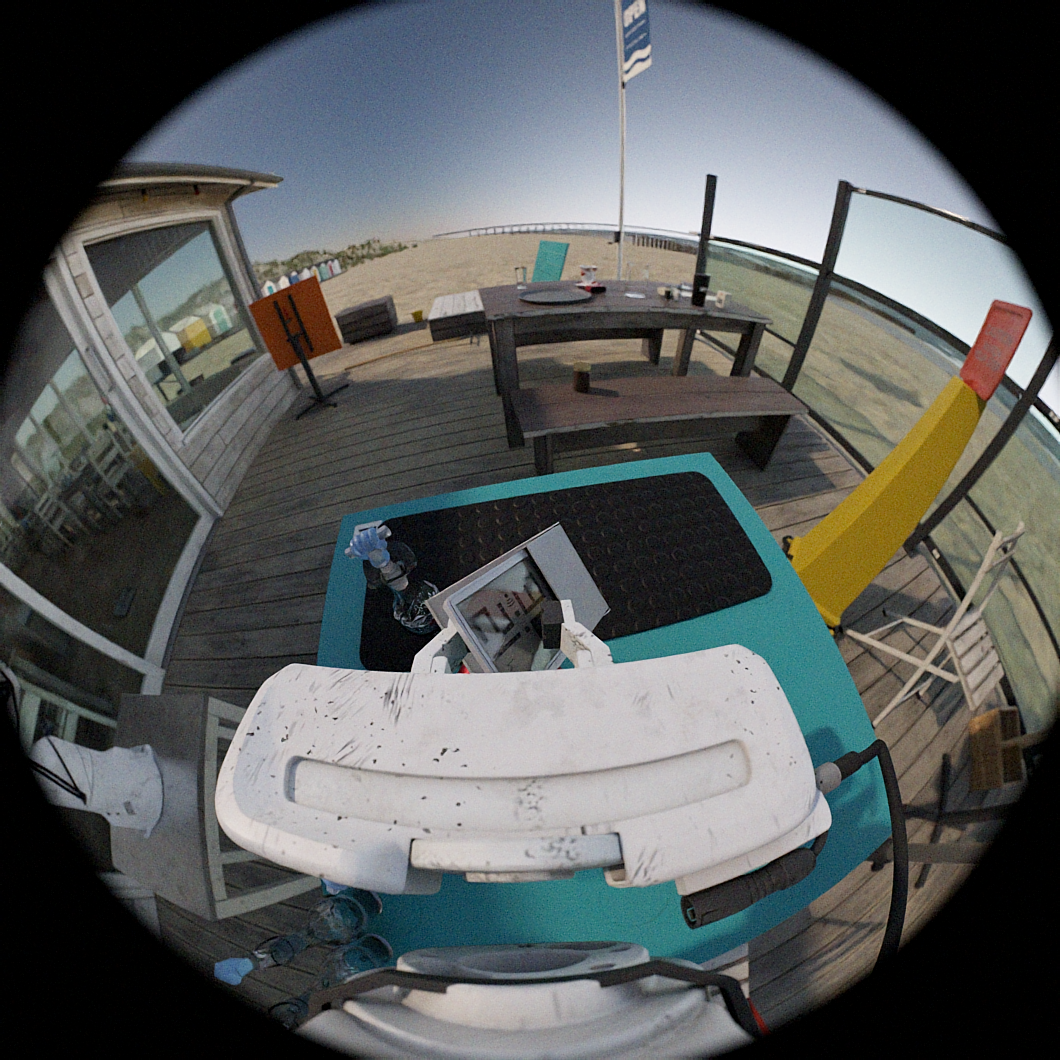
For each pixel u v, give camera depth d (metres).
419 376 2.555
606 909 0.173
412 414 2.125
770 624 0.345
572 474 0.534
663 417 1.163
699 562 0.408
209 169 0.570
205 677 0.961
